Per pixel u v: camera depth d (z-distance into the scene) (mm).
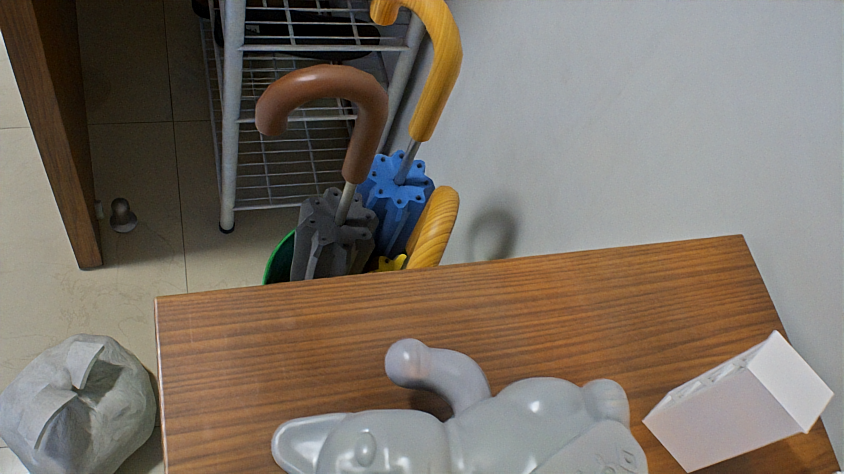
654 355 407
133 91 1473
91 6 1548
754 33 462
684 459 374
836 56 404
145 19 1567
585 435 287
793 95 437
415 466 282
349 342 365
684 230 542
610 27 612
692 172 529
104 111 1435
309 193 1462
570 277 418
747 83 472
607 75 621
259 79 1567
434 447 290
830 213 418
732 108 487
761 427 320
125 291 1275
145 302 1275
